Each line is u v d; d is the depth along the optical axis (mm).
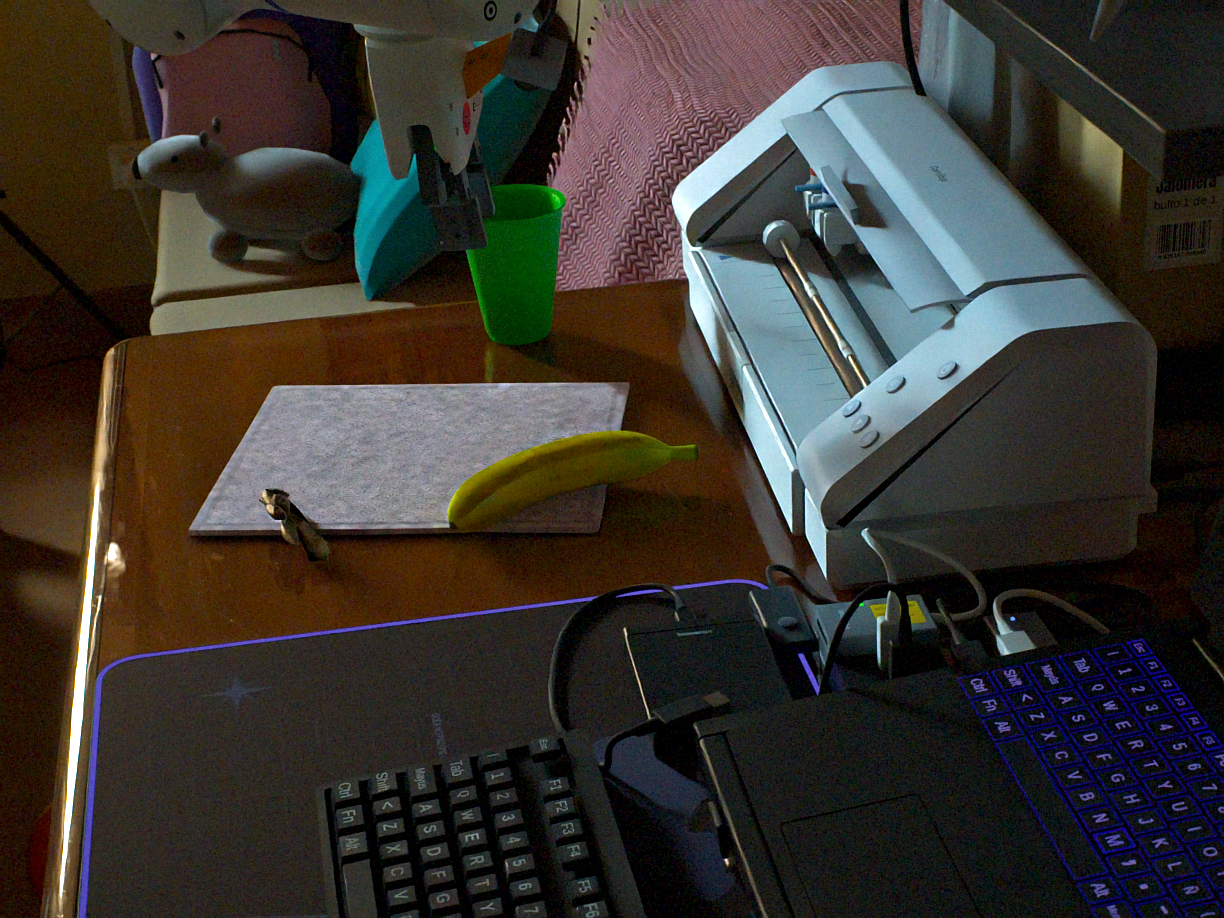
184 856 1126
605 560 1389
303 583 1385
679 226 1944
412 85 1376
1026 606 1305
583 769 1133
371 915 1042
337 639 1313
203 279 2765
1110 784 1040
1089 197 1628
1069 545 1326
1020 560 1327
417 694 1252
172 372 1699
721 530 1416
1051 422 1276
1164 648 1134
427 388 1630
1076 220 1660
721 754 1112
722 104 1956
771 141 1709
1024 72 1858
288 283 2748
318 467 1521
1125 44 835
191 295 2736
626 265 1976
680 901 1069
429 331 1742
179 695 1266
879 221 1463
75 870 1128
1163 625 1153
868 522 1294
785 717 1132
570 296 1791
